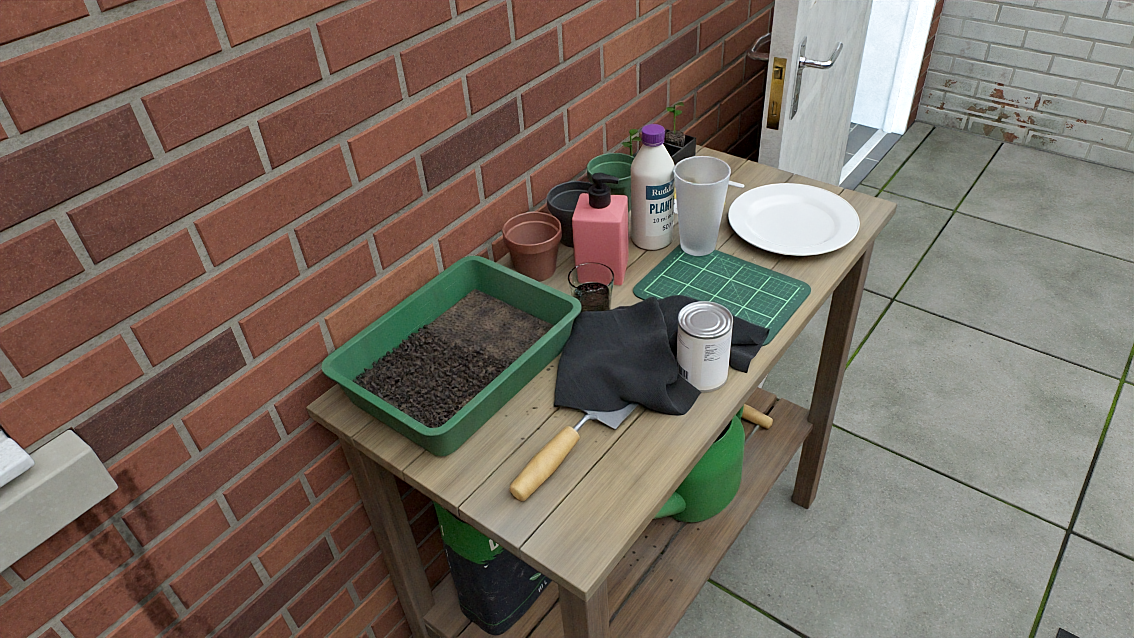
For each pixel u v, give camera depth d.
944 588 1.789
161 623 1.075
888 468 2.047
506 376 1.053
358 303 1.153
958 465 2.041
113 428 0.912
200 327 0.956
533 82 1.291
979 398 2.208
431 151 1.160
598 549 0.933
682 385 1.105
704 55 1.713
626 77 1.499
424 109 1.117
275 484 1.152
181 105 0.839
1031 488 1.975
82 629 0.978
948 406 2.192
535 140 1.347
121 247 0.843
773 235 1.373
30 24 0.705
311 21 0.929
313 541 1.270
